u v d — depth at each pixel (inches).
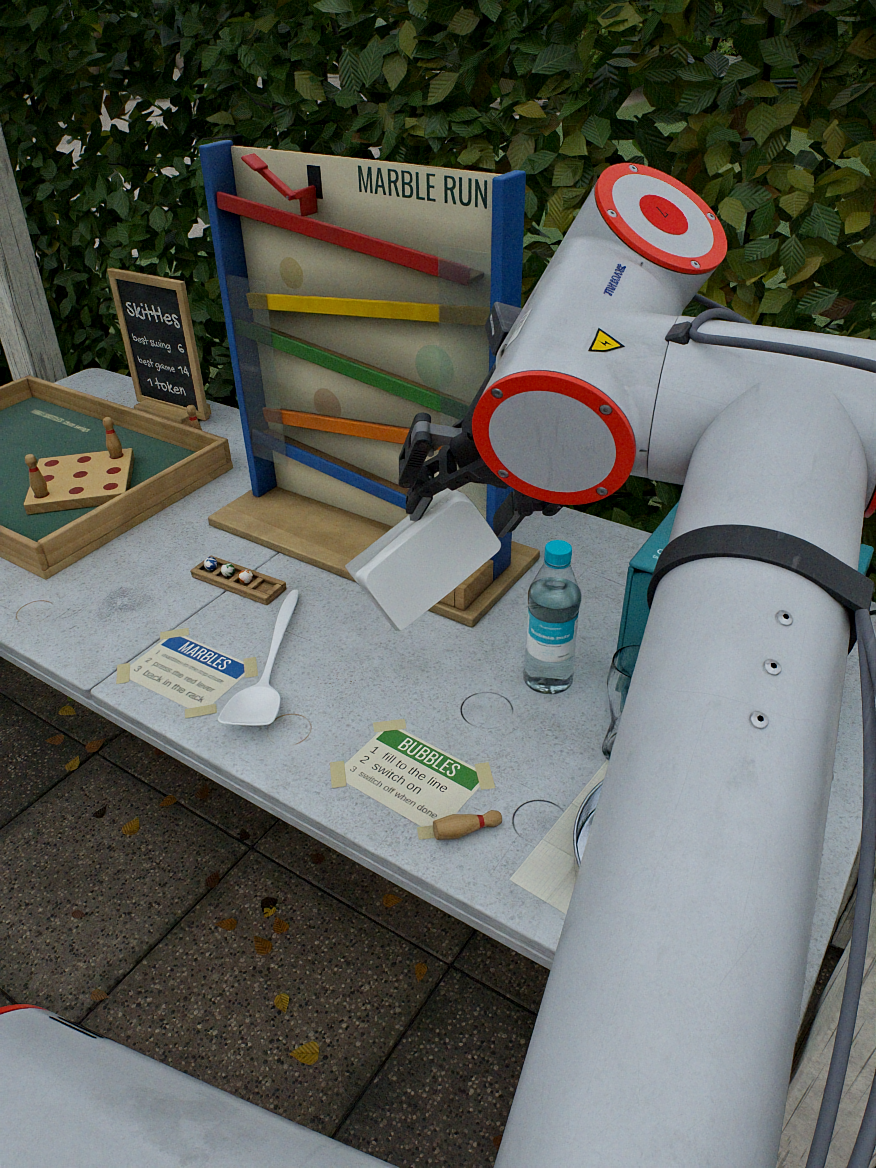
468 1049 58.12
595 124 48.71
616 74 58.43
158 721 42.82
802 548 12.35
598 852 10.94
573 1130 8.79
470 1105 55.17
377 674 45.45
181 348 66.37
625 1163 8.42
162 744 42.92
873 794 10.51
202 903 67.44
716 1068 8.88
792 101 45.48
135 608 50.23
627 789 11.15
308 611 49.82
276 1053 57.99
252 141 84.11
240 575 51.01
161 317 65.70
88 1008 60.53
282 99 59.37
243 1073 56.90
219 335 75.15
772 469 13.29
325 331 50.23
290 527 55.73
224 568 51.52
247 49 58.29
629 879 10.25
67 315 88.89
